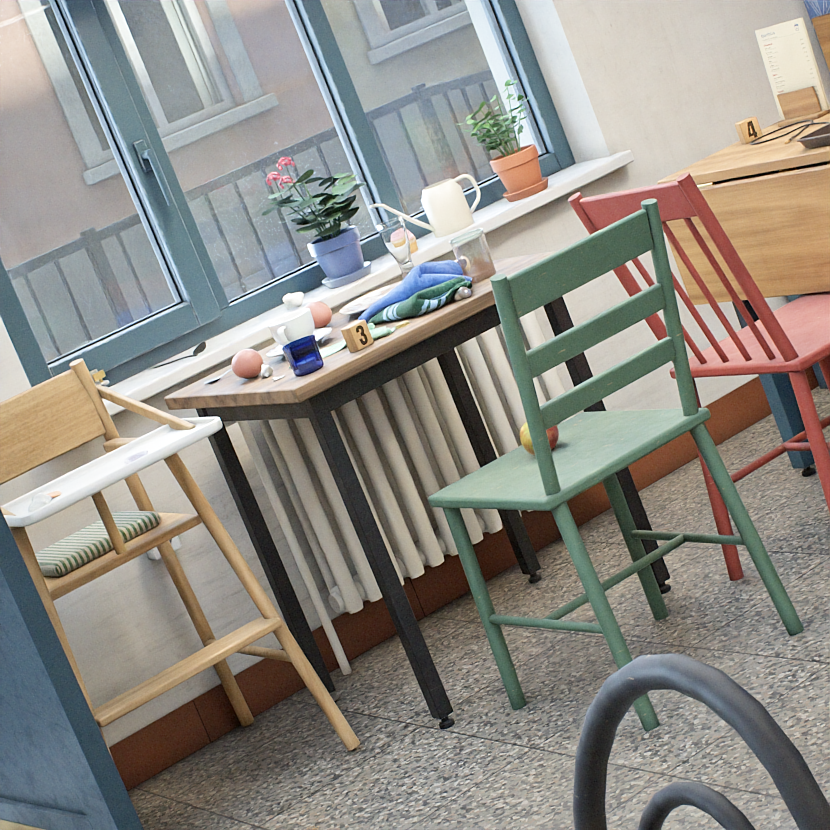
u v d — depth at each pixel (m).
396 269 4.974
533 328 5.094
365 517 4.186
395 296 4.379
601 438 4.076
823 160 4.381
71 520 4.611
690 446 5.450
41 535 4.576
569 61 5.321
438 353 4.286
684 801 1.605
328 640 4.915
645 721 3.864
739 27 5.567
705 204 3.985
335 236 4.917
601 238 3.784
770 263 4.605
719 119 5.526
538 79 5.421
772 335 4.075
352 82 5.151
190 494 4.272
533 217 5.230
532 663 4.449
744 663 4.002
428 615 5.045
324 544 4.803
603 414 4.252
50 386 4.429
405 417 4.911
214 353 4.736
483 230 5.097
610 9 5.361
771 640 4.060
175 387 4.741
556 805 3.707
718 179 4.670
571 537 3.834
